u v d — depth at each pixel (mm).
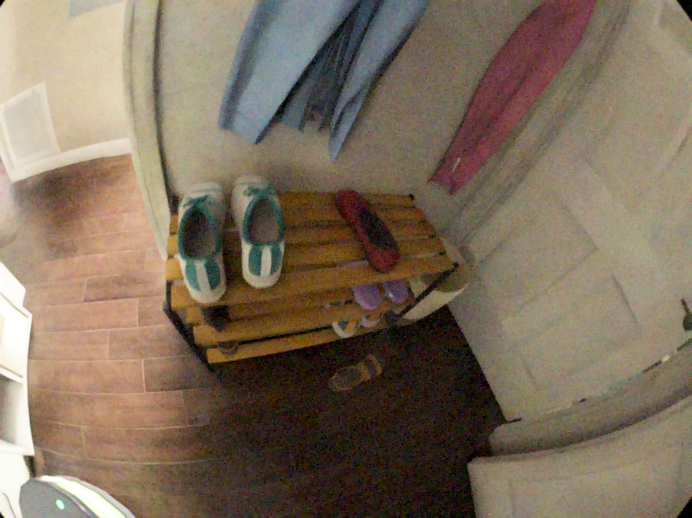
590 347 577
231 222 490
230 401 710
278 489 568
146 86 270
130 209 996
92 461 348
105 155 1124
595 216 544
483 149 601
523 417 850
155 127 342
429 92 487
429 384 962
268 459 627
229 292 402
